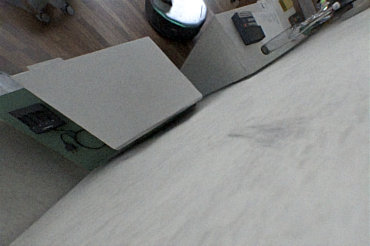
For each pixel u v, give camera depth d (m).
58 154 0.503
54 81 0.294
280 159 0.082
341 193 0.051
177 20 0.973
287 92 0.181
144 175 0.183
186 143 0.214
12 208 0.269
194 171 0.123
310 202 0.054
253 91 0.302
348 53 0.193
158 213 0.096
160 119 0.395
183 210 0.086
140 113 0.371
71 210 0.214
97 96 0.328
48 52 0.836
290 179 0.067
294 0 0.813
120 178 0.232
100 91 0.331
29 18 0.805
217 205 0.076
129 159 0.351
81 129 0.436
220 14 0.510
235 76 0.680
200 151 0.156
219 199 0.079
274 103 0.170
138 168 0.229
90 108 0.321
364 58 0.149
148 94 0.383
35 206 0.301
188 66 0.899
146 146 0.397
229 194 0.078
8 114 0.367
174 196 0.105
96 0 0.964
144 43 0.384
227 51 0.589
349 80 0.124
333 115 0.092
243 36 0.541
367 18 0.379
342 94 0.109
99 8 0.970
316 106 0.114
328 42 0.362
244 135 0.135
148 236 0.082
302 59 0.338
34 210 0.293
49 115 0.394
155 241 0.076
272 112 0.149
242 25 0.515
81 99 0.314
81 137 0.435
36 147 0.455
